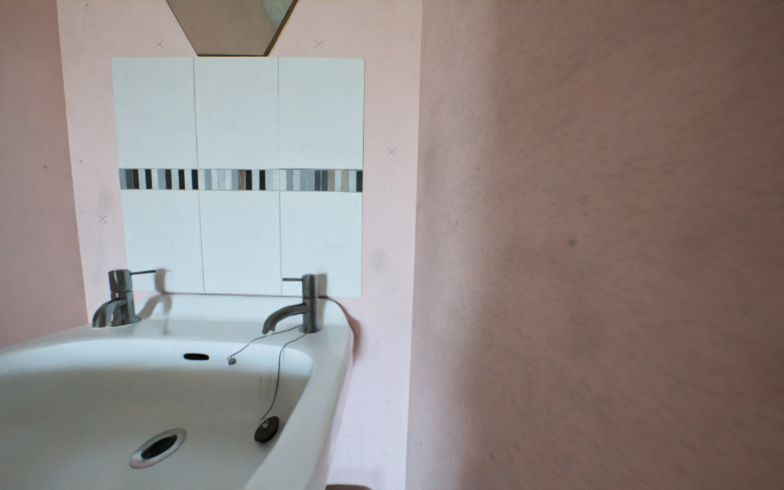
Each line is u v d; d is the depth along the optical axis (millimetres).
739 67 123
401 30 455
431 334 441
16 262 409
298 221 486
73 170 483
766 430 117
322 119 461
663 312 154
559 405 219
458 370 366
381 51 460
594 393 192
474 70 320
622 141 172
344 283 499
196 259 494
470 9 323
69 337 360
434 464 434
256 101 460
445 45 381
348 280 499
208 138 468
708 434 135
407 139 478
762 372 119
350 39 457
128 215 484
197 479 268
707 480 136
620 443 175
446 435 397
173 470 278
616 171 176
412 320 516
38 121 431
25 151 416
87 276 507
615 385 179
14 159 403
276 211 483
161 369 372
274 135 468
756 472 120
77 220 494
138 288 500
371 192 489
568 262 211
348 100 459
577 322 205
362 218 494
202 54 447
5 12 385
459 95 351
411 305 515
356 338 523
